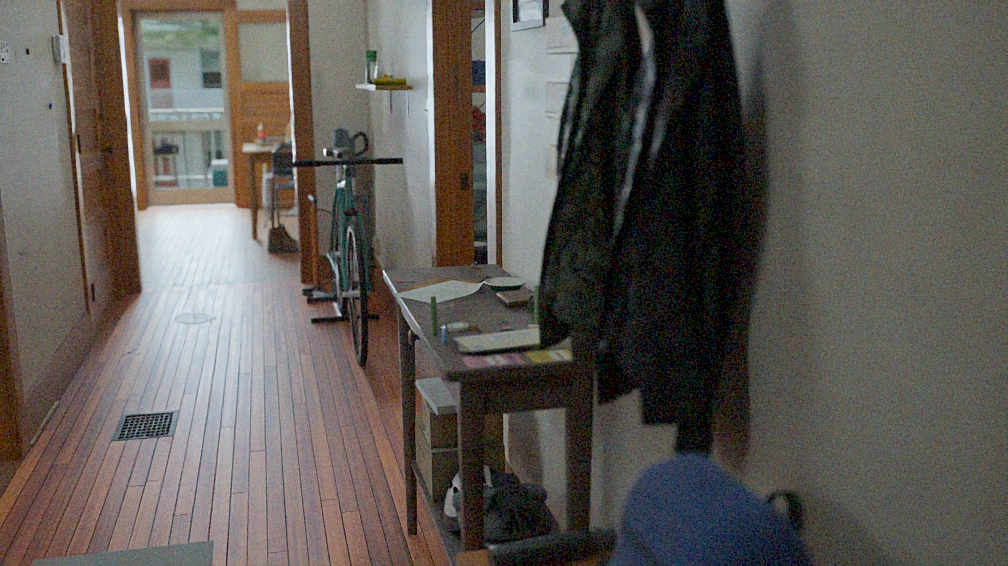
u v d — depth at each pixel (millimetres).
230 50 9609
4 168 3484
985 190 918
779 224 1296
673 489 1085
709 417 1373
